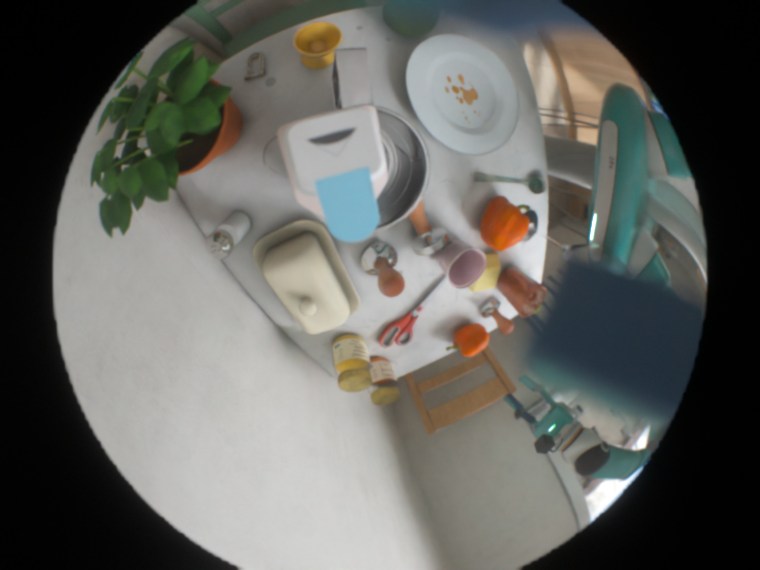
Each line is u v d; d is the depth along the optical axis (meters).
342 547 0.124
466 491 0.494
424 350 0.522
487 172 0.311
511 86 0.214
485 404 0.665
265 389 0.259
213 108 0.082
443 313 0.463
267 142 0.220
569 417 0.209
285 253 0.258
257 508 0.104
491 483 0.481
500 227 0.300
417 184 0.203
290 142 0.116
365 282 0.369
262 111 0.195
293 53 0.159
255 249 0.275
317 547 0.100
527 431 0.585
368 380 0.360
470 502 0.446
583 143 0.392
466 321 0.503
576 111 0.746
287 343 0.388
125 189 0.055
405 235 0.340
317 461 0.255
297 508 0.146
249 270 0.305
